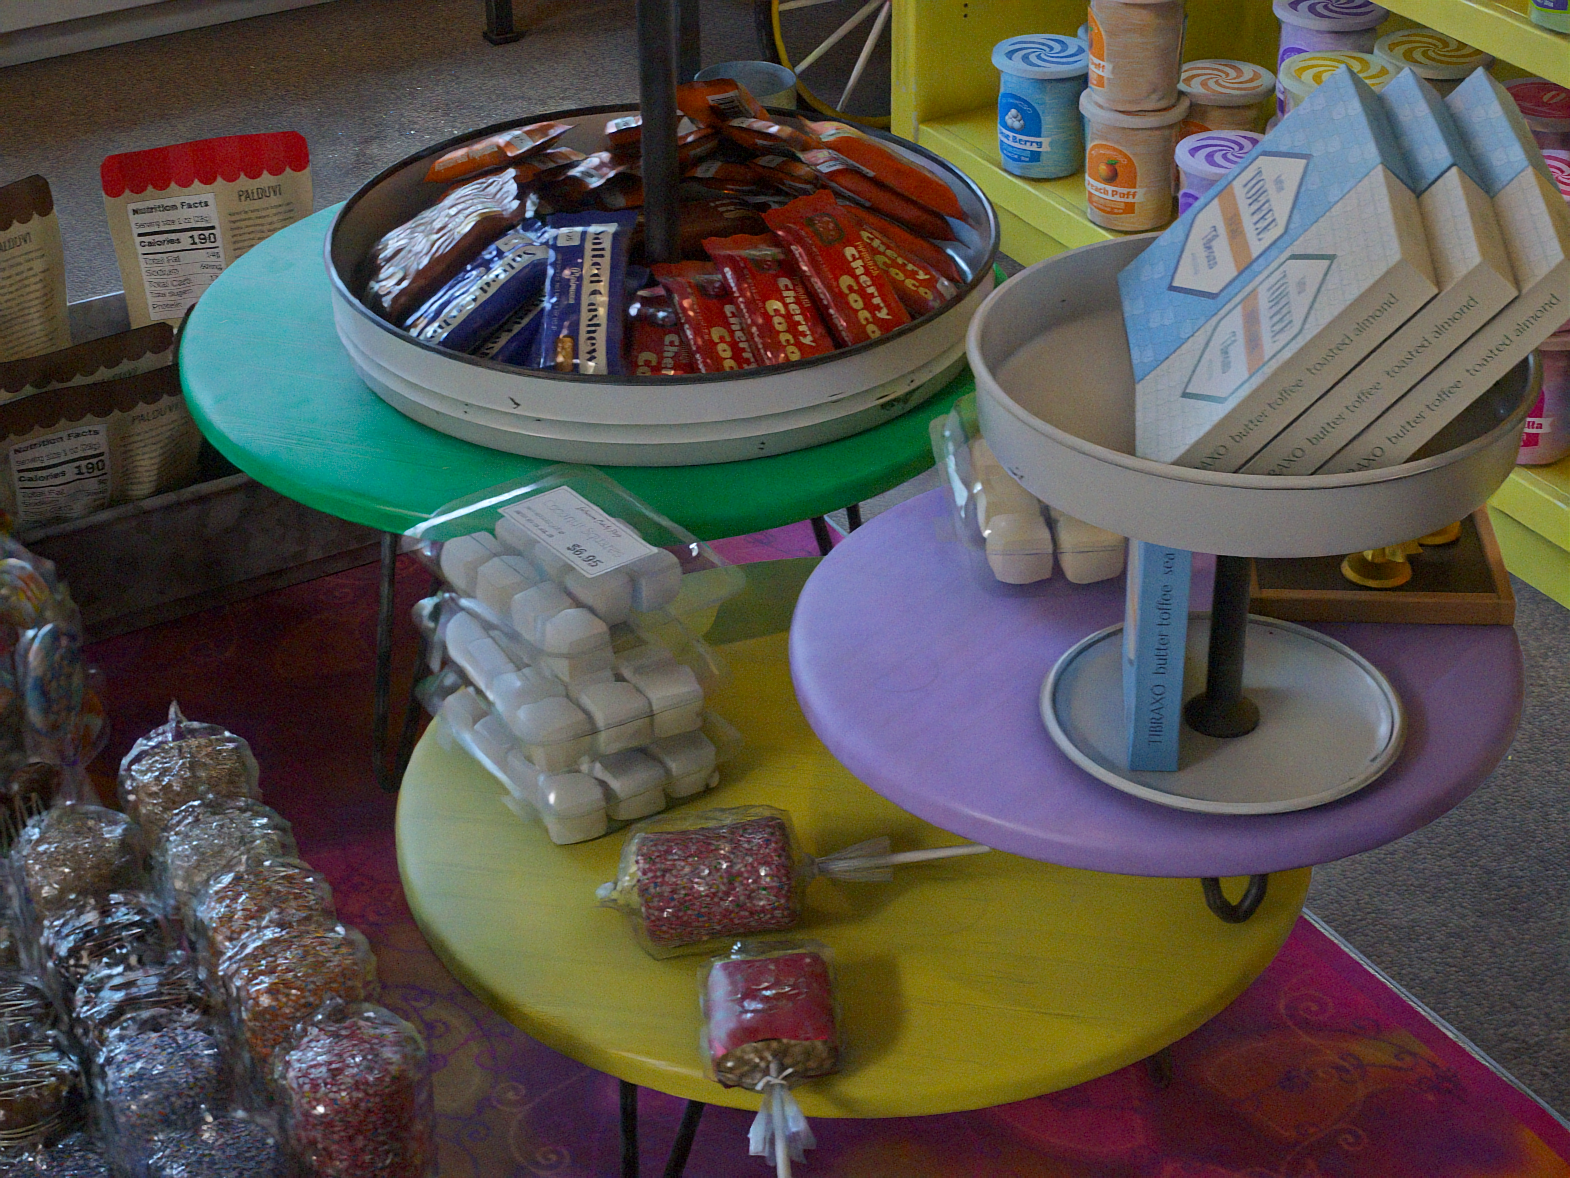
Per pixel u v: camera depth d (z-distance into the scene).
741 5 4.154
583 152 1.833
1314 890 2.338
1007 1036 1.268
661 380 1.497
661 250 1.660
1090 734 1.271
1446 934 2.287
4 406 1.737
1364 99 1.198
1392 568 1.362
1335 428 1.093
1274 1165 1.454
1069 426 1.202
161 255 2.076
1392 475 1.092
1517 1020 2.195
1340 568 1.376
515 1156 1.467
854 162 1.654
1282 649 1.329
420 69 3.950
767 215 1.572
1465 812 2.429
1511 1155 1.458
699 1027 1.275
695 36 3.537
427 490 1.514
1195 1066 1.519
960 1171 1.453
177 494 1.854
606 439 1.519
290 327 1.684
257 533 1.909
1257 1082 1.508
